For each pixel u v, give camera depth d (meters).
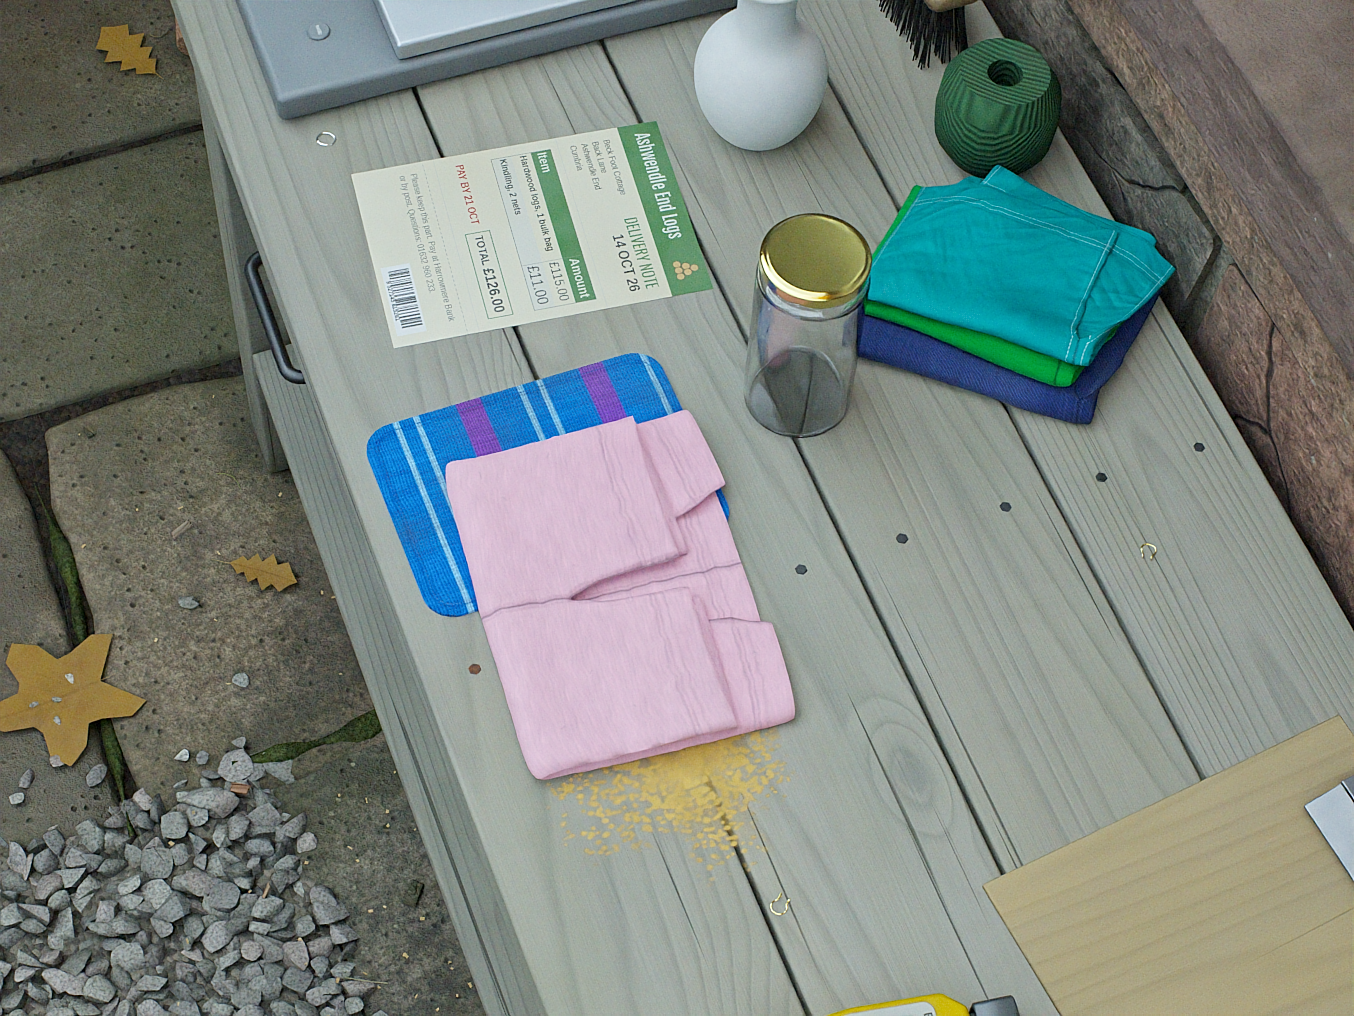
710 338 1.636
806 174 1.713
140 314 2.596
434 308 1.640
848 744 1.484
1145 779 1.479
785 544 1.555
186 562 2.440
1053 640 1.527
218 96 1.732
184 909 2.245
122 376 2.556
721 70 1.658
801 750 1.481
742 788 1.465
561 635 1.495
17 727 2.332
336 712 2.361
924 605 1.536
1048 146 1.701
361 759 2.337
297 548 2.455
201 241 2.650
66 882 2.257
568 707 1.470
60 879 2.259
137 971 2.226
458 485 1.545
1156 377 1.634
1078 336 1.592
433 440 1.583
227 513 2.472
